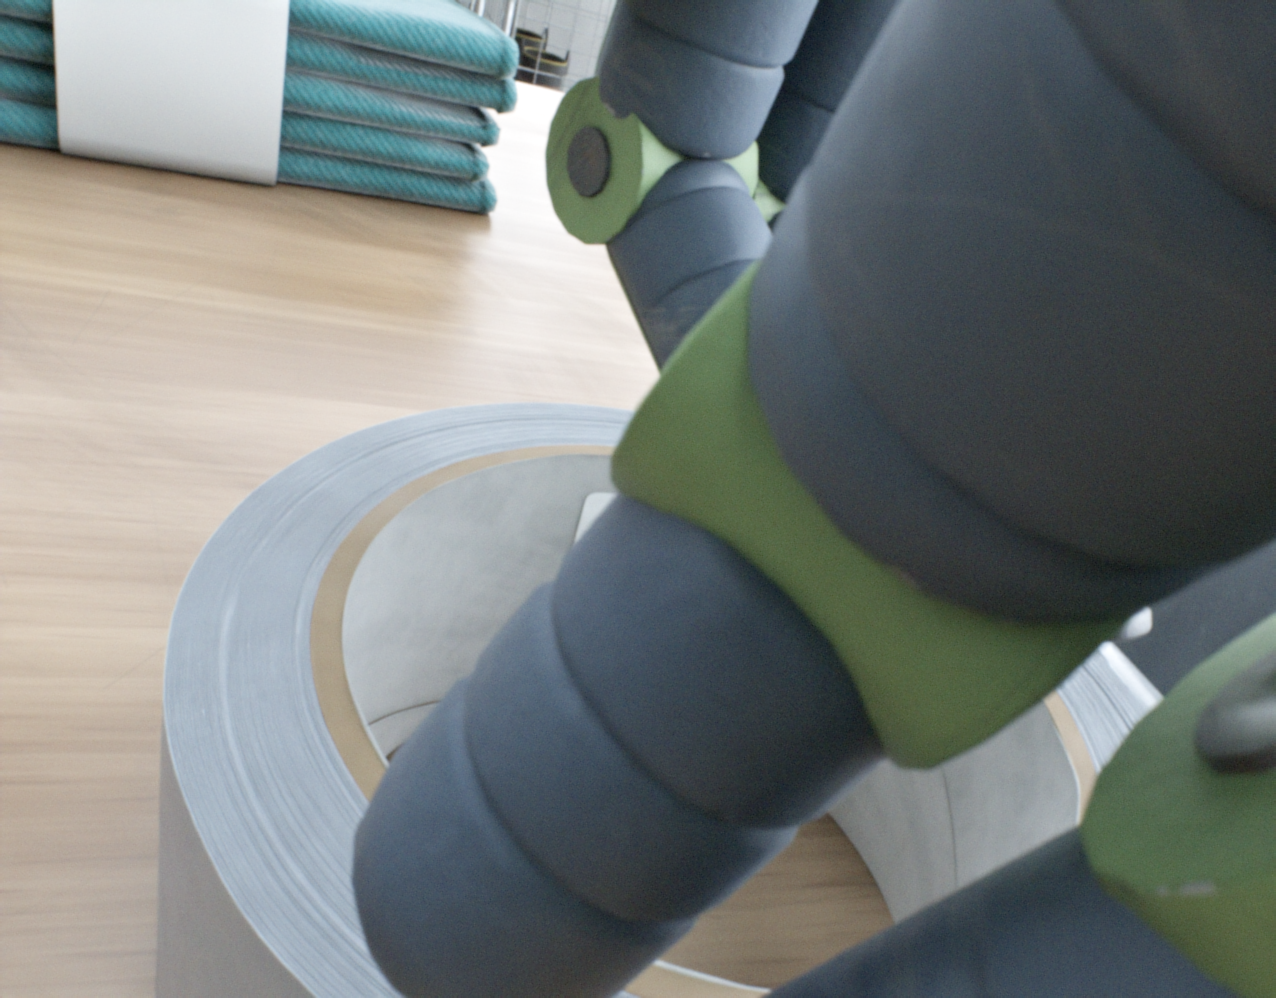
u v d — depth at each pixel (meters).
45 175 0.283
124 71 0.288
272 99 0.306
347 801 0.079
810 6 0.089
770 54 0.088
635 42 0.088
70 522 0.164
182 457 0.188
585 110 0.096
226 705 0.084
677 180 0.093
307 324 0.249
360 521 0.110
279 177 0.327
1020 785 0.118
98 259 0.248
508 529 0.136
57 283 0.232
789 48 0.090
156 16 0.283
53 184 0.279
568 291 0.319
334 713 0.086
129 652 0.145
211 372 0.217
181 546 0.167
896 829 0.142
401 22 0.311
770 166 0.106
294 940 0.068
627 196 0.093
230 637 0.091
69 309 0.223
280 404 0.213
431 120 0.331
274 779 0.079
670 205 0.092
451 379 0.245
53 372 0.200
